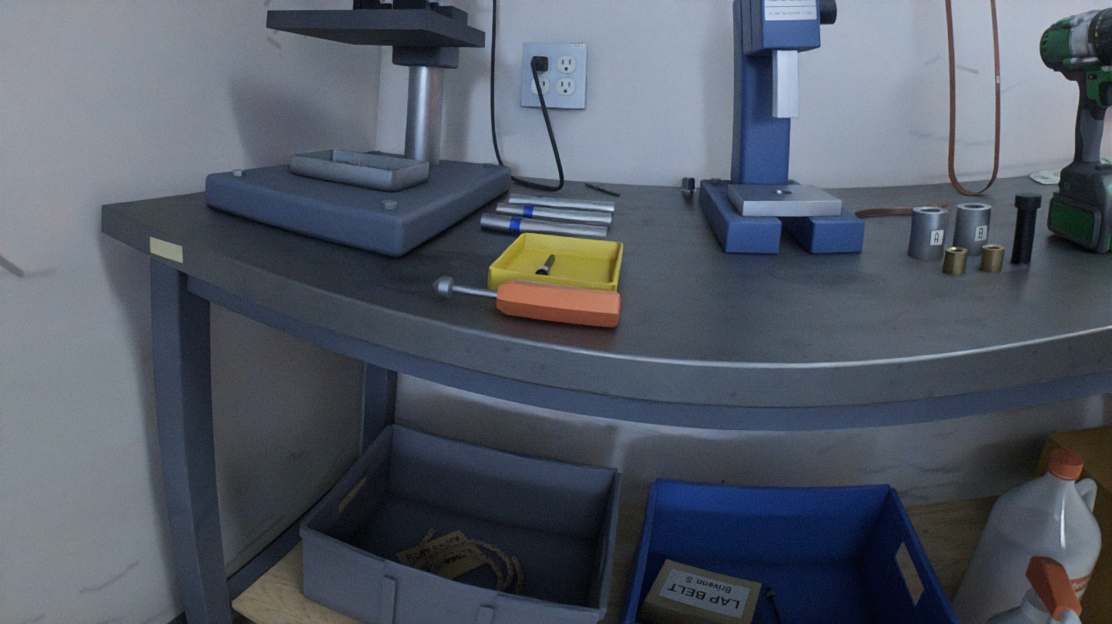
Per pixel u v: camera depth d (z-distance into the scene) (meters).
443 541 0.592
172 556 0.469
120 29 0.546
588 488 0.601
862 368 0.187
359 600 0.427
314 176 0.591
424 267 0.419
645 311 0.315
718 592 0.367
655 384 0.242
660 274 0.388
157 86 0.591
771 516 0.446
